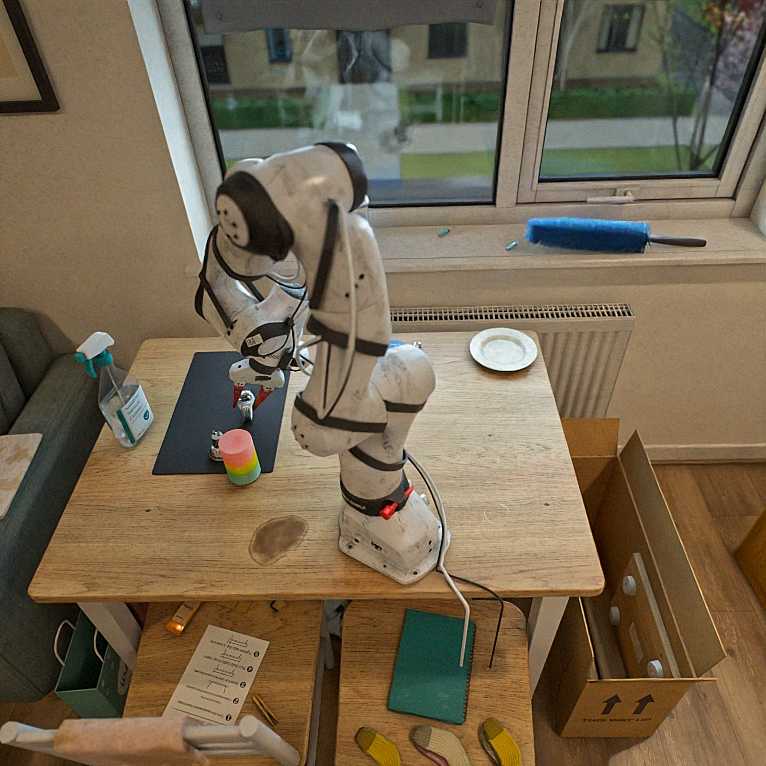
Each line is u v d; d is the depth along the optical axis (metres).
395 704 1.213
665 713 1.458
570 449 1.775
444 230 1.734
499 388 1.459
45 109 1.365
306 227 0.781
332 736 1.597
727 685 1.659
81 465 1.694
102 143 1.441
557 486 1.246
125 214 1.567
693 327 1.813
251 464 1.245
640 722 1.501
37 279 1.704
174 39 1.442
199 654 1.307
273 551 1.156
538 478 1.262
